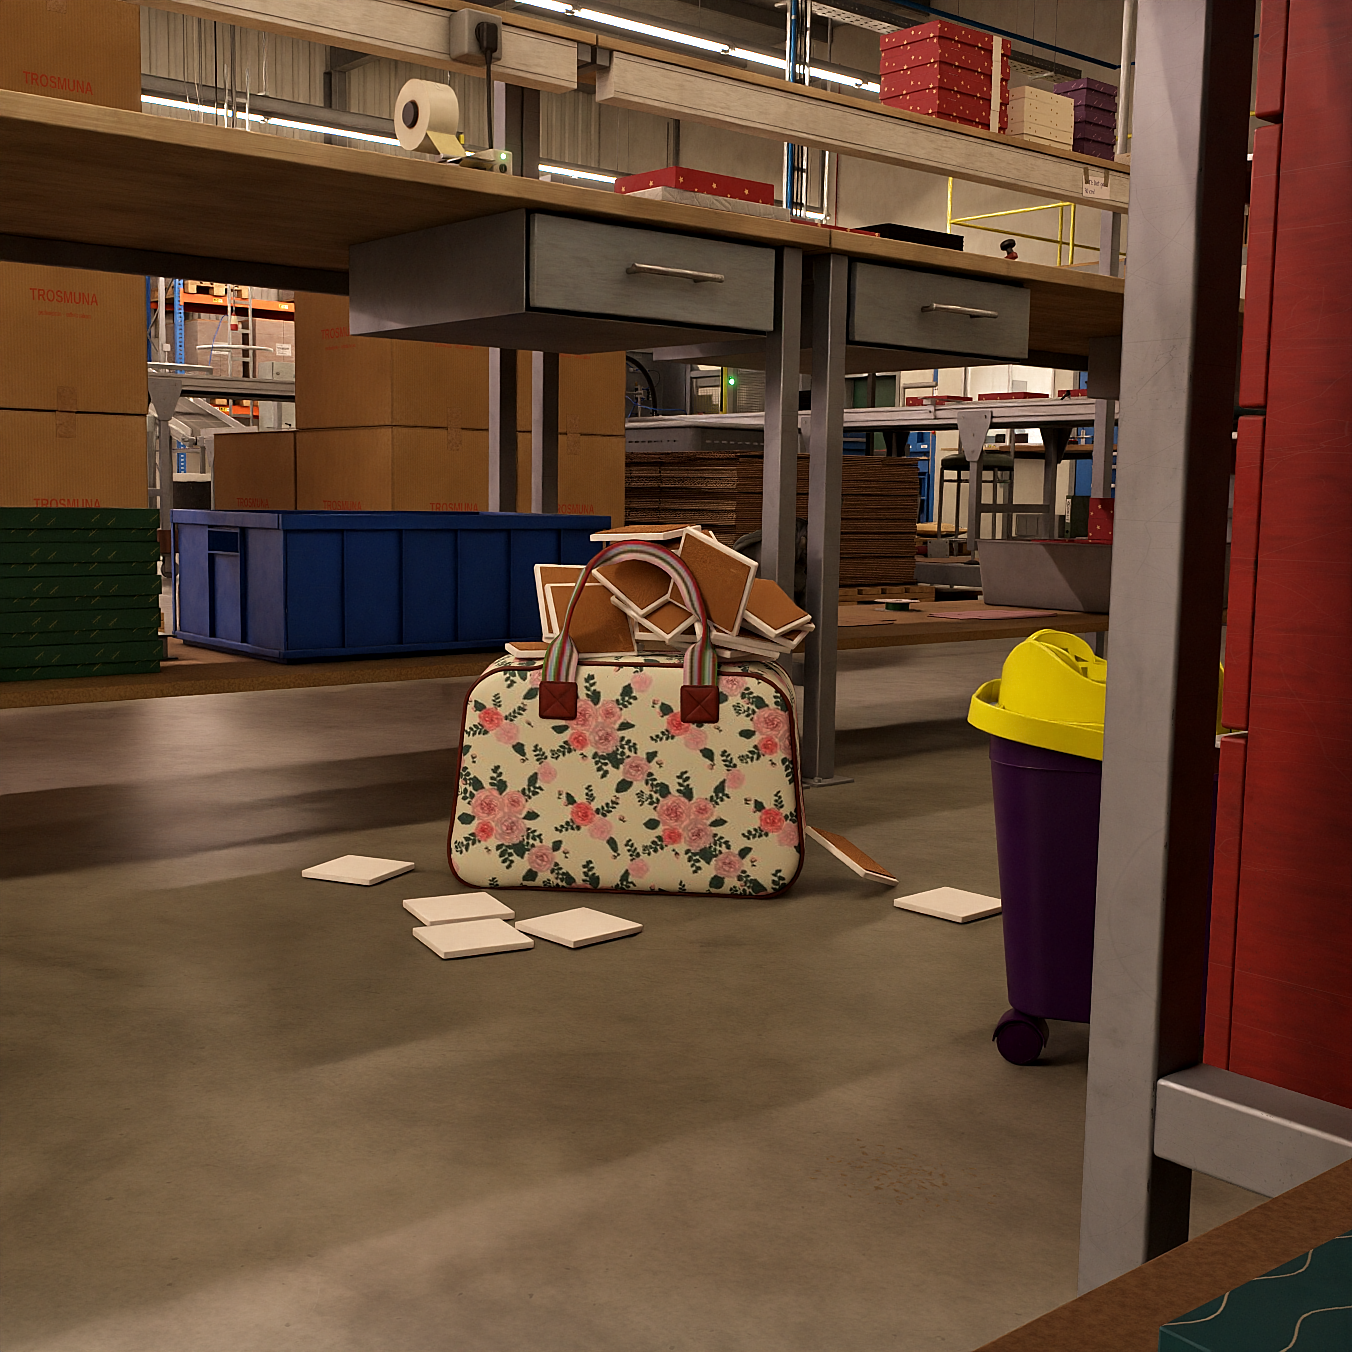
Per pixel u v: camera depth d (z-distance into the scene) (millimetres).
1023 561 3850
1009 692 1375
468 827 1929
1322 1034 879
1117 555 783
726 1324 934
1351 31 833
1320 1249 443
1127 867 789
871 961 1670
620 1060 1366
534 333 2546
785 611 1918
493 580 2569
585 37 2955
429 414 4687
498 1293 966
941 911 1837
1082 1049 1413
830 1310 952
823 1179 1135
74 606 2149
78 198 2222
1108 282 3025
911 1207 1093
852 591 5856
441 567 2504
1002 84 3752
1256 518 893
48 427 4020
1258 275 883
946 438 15780
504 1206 1084
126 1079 1303
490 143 2753
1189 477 754
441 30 2767
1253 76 16943
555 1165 1151
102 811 2368
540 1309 948
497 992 1545
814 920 1827
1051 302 3205
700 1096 1287
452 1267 997
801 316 2733
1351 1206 598
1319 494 862
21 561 2098
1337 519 855
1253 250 885
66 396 4037
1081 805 1306
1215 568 776
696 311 2425
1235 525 903
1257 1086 775
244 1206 1077
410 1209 1077
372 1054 1370
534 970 1618
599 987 1566
